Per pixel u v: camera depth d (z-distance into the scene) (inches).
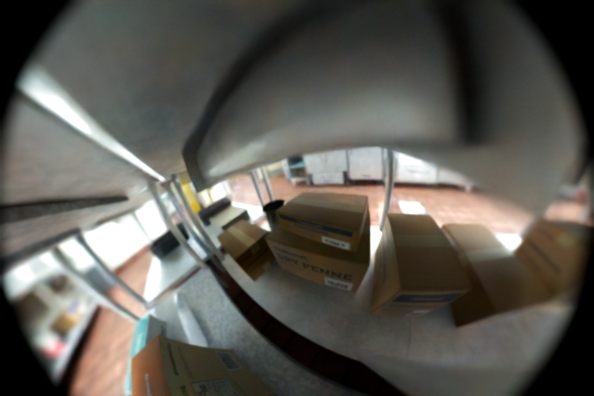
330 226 11.01
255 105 3.01
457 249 5.02
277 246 15.83
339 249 11.55
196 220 19.48
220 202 59.73
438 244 5.48
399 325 5.21
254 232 21.22
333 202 14.82
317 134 2.56
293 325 10.01
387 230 12.03
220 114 4.23
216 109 4.96
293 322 10.45
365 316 8.55
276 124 3.02
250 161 4.54
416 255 6.22
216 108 4.85
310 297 13.86
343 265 10.52
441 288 2.58
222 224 34.73
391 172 15.61
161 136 3.83
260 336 7.89
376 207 43.50
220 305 12.00
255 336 7.83
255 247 18.36
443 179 30.11
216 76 2.38
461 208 17.48
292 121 2.72
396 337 4.11
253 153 4.20
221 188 111.90
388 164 15.52
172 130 4.17
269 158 3.86
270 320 15.70
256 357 5.10
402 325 4.98
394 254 8.05
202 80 2.19
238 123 3.86
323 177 79.48
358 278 10.33
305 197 18.59
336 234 10.96
